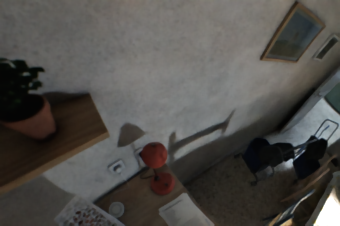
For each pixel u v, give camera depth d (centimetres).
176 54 42.7
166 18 28.4
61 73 17.9
